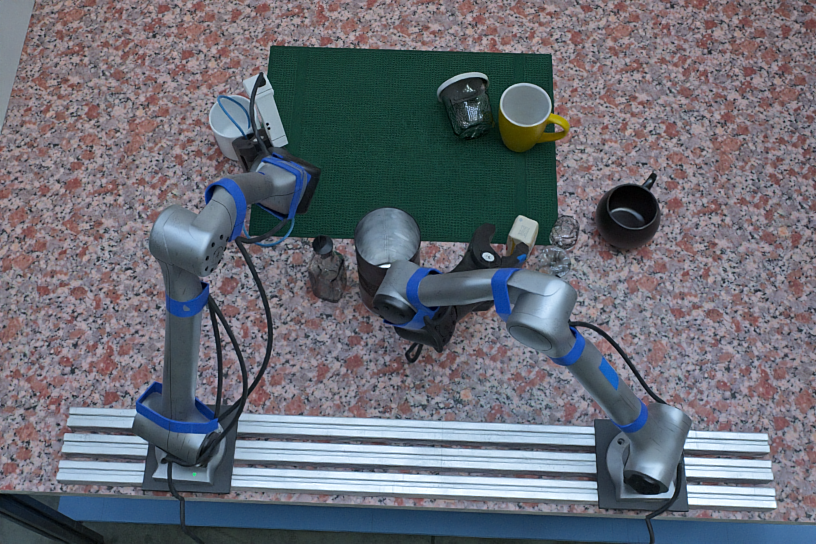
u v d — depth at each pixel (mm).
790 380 1498
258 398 1489
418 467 1418
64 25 1806
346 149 1681
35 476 1438
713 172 1661
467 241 1602
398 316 1230
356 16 1812
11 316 1550
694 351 1519
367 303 1530
